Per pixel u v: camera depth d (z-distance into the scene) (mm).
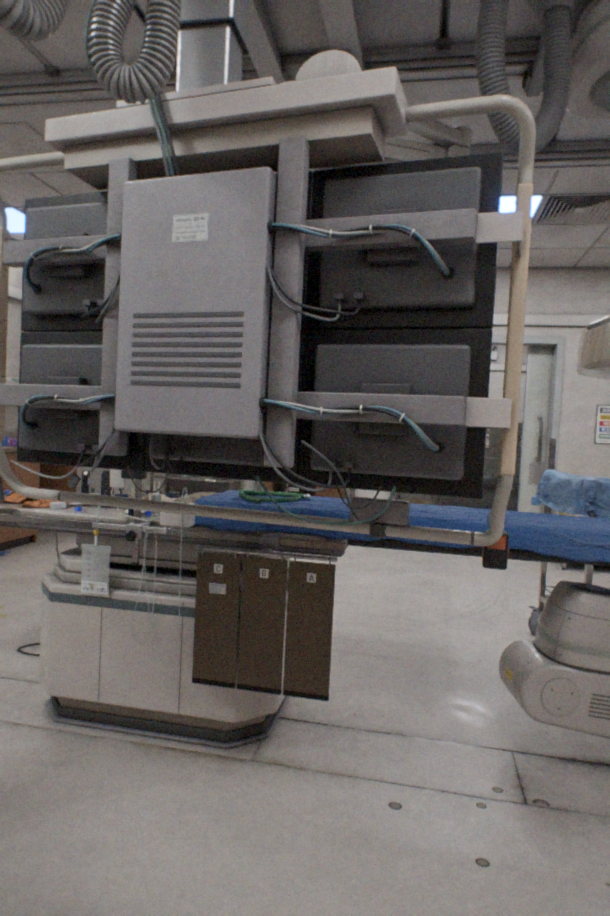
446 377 1272
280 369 1280
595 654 2030
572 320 5742
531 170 1279
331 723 2359
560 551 1973
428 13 2419
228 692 2114
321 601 1984
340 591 4341
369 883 1528
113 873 1518
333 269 1349
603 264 5632
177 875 1522
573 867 1624
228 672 2054
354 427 1341
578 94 2154
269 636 2022
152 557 2311
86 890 1459
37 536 5792
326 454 1364
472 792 1946
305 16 2271
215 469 1500
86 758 2029
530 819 1822
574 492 3018
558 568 5539
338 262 1344
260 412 1280
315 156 1339
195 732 2172
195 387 1314
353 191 1330
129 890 1466
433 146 2695
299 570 1995
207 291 1300
